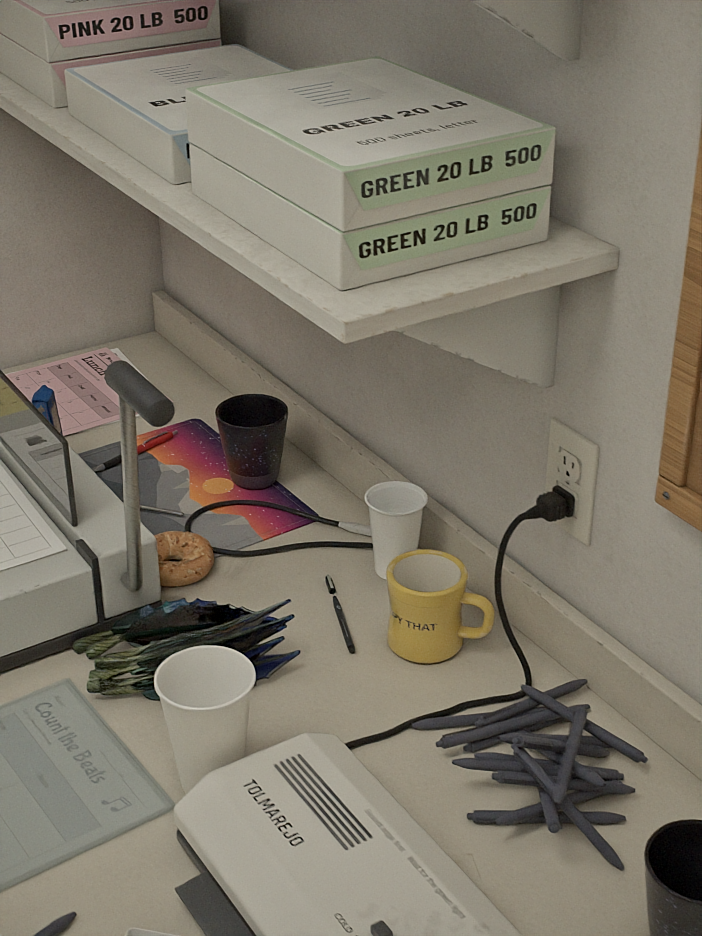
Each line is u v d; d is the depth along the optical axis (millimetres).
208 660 1308
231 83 1341
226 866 1178
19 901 1209
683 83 1141
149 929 1183
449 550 1613
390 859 1159
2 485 1615
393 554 1591
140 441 1889
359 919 1105
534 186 1238
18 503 1581
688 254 1162
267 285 1222
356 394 1749
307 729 1398
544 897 1212
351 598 1587
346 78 1355
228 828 1200
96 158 1480
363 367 1716
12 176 1969
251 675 1275
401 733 1392
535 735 1320
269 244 1268
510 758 1316
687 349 1194
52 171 1998
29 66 1662
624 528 1366
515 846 1263
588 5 1209
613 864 1237
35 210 2009
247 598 1587
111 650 1506
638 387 1291
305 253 1211
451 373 1552
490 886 1223
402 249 1189
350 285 1178
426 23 1414
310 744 1278
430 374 1590
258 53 1723
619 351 1300
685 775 1340
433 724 1391
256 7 1696
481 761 1304
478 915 1113
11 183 1973
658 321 1244
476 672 1474
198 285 2066
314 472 1824
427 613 1448
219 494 1773
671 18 1132
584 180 1276
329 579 1603
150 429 1923
